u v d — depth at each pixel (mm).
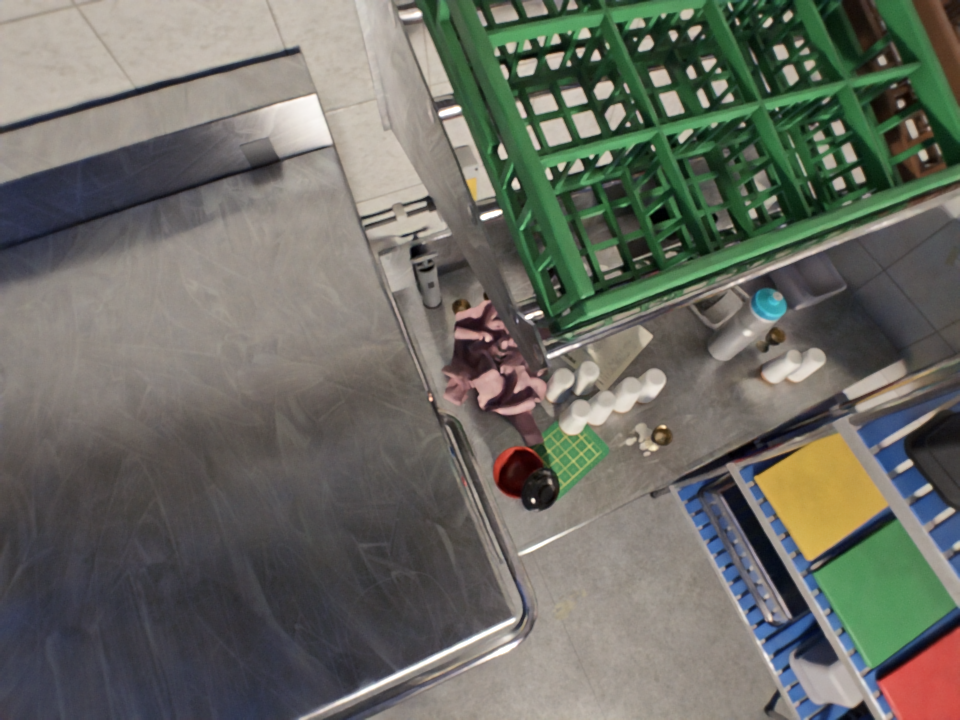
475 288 1122
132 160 494
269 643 353
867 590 1046
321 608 366
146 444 416
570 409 897
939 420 793
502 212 418
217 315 477
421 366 1029
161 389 439
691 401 1021
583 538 1734
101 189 506
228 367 452
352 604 369
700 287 422
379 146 747
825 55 409
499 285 436
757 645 1394
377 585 376
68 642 344
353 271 506
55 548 373
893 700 949
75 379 440
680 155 438
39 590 359
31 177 460
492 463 947
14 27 419
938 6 426
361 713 581
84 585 363
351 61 603
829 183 483
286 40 545
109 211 534
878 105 510
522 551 876
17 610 352
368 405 442
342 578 377
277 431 427
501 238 1103
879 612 1026
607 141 347
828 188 485
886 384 1107
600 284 420
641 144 385
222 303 483
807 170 474
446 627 365
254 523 392
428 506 405
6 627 346
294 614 363
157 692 334
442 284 1123
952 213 897
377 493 408
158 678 338
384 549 388
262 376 450
